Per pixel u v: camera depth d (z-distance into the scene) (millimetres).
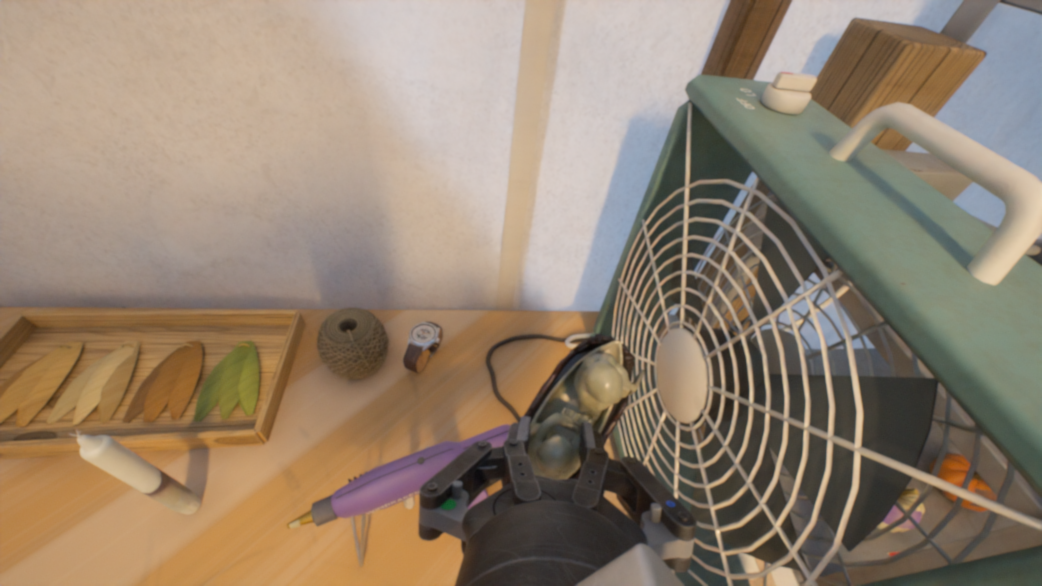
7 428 480
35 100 451
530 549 133
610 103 514
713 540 458
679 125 392
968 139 208
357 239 640
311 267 671
